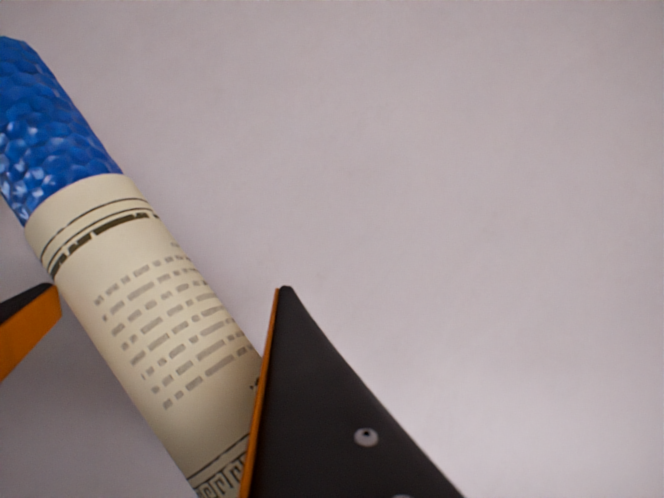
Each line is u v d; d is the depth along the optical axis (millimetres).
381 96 253
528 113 256
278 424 76
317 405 80
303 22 262
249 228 232
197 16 259
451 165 246
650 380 225
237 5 262
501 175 246
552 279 235
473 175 246
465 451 213
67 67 247
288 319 111
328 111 250
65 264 113
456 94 256
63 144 121
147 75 249
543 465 214
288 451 70
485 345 225
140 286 111
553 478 212
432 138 249
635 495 212
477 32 267
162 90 247
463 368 222
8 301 116
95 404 209
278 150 243
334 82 254
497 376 222
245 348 117
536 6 273
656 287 237
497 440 215
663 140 257
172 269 117
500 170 247
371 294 228
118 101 244
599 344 228
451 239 237
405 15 267
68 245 112
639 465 216
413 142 248
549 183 247
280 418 77
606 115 259
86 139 126
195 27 257
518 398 220
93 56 250
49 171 117
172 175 236
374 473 66
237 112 246
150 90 247
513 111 256
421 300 229
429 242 236
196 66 252
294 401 81
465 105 255
